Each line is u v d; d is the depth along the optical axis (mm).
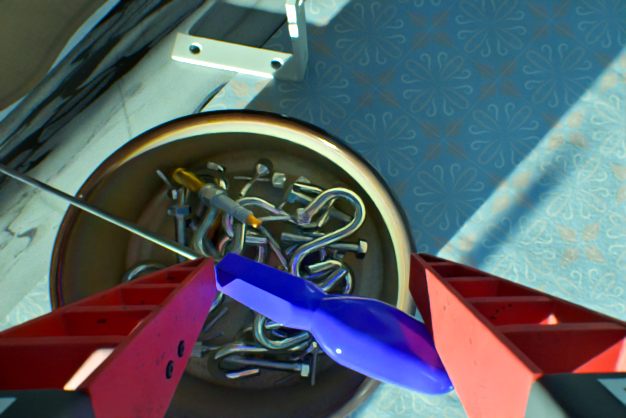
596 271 275
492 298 93
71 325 89
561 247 276
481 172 279
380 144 279
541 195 278
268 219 235
